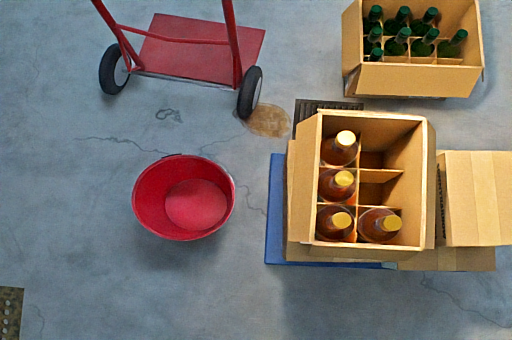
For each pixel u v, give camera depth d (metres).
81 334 1.473
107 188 1.567
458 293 1.462
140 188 1.347
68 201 1.563
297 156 0.896
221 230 1.527
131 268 1.511
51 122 1.621
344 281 1.482
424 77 1.324
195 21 1.675
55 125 1.619
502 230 0.991
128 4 1.706
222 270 1.501
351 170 0.949
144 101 1.626
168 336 1.464
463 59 1.416
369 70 1.314
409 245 0.847
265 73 1.632
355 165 0.966
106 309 1.487
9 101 1.643
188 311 1.478
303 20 1.669
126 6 1.704
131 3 1.706
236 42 1.263
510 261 1.477
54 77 1.656
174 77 1.526
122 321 1.478
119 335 1.469
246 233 1.523
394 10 1.416
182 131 1.599
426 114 1.585
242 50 1.645
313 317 1.463
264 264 1.501
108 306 1.489
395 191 0.980
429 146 0.838
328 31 1.658
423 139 0.821
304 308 1.469
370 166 1.112
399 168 0.963
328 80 1.620
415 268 1.199
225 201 1.543
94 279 1.508
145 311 1.482
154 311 1.482
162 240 1.527
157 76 1.528
